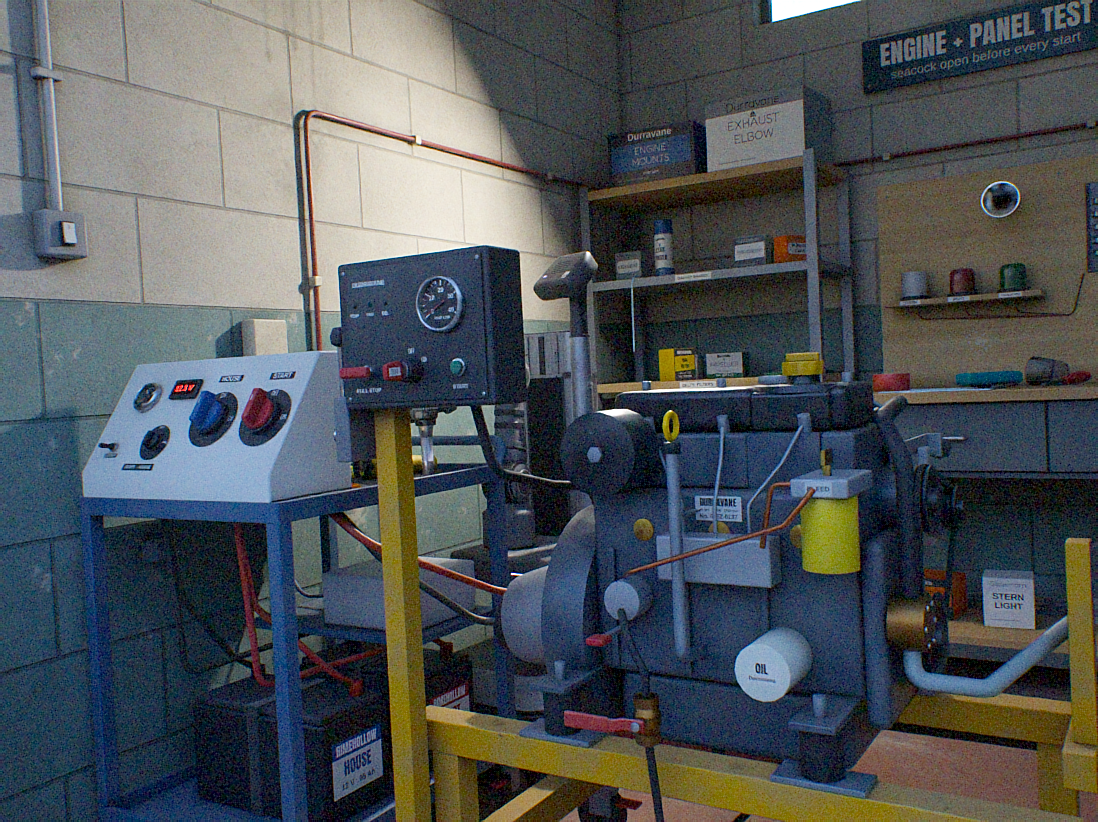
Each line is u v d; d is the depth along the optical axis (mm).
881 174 3396
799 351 3578
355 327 1483
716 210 3716
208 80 2223
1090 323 2944
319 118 2509
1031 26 3124
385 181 2713
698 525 1441
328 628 2056
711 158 3343
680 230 3797
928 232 3166
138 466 1790
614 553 1512
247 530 2281
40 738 1862
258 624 2152
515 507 2412
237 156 2285
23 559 1842
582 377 2430
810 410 1401
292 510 1626
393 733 1547
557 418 2565
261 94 2351
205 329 2196
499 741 1515
